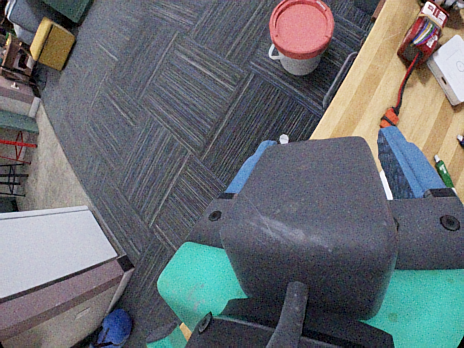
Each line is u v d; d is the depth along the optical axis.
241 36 1.174
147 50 1.437
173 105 1.312
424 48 0.146
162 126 1.333
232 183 0.091
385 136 0.079
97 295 1.092
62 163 1.789
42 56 1.611
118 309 1.317
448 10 0.150
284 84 1.073
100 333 1.206
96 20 1.767
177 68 1.322
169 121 1.315
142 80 1.429
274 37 0.830
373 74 0.196
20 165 2.270
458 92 0.147
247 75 1.148
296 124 1.042
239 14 1.188
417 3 0.174
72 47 1.910
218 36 1.229
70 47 1.838
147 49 1.438
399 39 0.184
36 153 2.084
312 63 0.925
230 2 1.216
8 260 0.721
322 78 1.004
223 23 1.223
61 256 1.018
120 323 1.211
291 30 0.837
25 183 2.212
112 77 1.564
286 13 0.849
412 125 0.179
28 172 2.176
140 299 1.341
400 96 0.179
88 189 1.594
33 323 0.647
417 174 0.052
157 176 1.325
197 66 1.267
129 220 1.398
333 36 0.987
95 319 1.243
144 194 1.357
